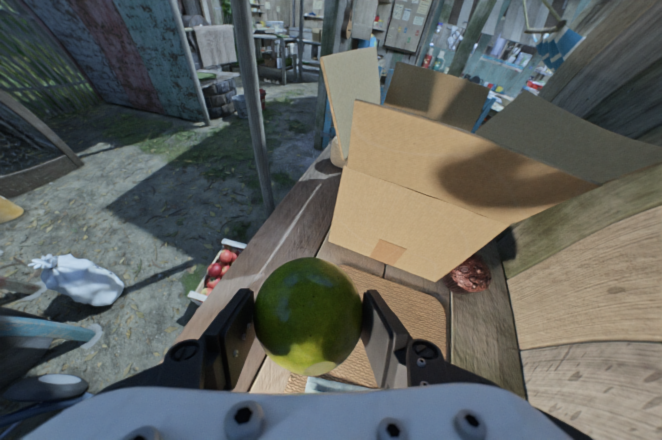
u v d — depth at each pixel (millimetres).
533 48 4532
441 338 289
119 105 2759
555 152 199
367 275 348
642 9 286
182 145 2066
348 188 274
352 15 1550
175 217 1419
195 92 2051
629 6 303
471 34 1078
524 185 153
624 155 142
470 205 211
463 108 384
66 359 784
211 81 2285
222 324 69
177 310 1012
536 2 2155
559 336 237
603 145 158
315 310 82
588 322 210
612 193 228
